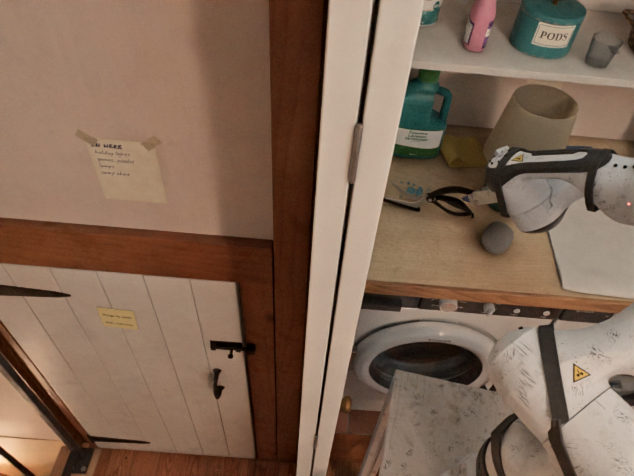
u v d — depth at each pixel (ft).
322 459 3.202
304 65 2.110
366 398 6.026
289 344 3.839
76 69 2.244
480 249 4.284
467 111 5.328
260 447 5.538
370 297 4.437
